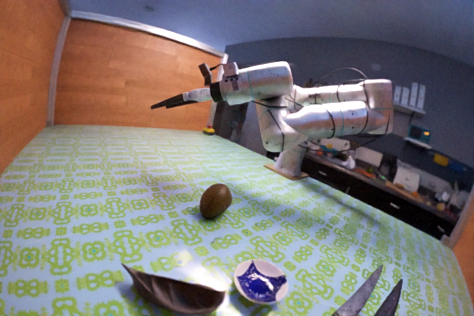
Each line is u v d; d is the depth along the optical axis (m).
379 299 0.207
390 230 0.482
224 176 0.695
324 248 0.371
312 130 0.461
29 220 0.198
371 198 1.249
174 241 0.313
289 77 0.435
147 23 2.630
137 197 0.417
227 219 0.428
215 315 0.187
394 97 1.311
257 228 0.415
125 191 0.425
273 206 0.542
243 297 0.225
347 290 0.243
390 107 0.426
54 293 0.120
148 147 0.820
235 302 0.214
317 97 0.661
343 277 0.278
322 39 2.009
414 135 1.187
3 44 0.150
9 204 0.192
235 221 0.426
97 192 0.378
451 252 0.302
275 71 0.438
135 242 0.279
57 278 0.143
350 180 1.400
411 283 0.226
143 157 0.683
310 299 0.228
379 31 1.278
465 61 0.624
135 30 0.924
